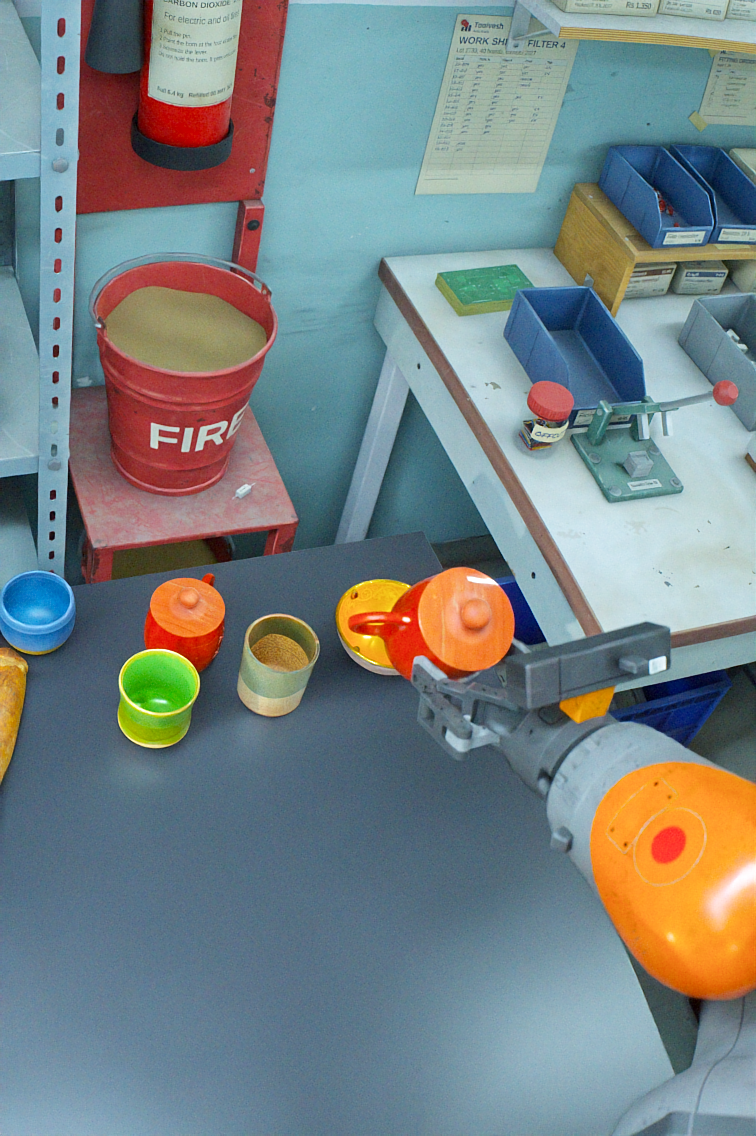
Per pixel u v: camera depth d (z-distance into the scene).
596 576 1.386
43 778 1.275
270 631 1.315
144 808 1.249
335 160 1.649
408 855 1.203
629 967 1.106
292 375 1.960
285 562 1.459
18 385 1.523
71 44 1.047
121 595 1.431
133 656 1.265
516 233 1.794
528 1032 1.072
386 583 1.360
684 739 2.073
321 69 1.533
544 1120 1.013
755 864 0.579
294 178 1.664
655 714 1.930
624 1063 1.041
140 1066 1.073
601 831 0.681
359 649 1.302
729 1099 0.524
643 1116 0.560
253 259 1.727
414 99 1.585
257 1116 1.037
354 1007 1.101
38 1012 1.109
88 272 1.739
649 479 1.473
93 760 1.288
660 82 1.598
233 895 1.182
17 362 1.552
